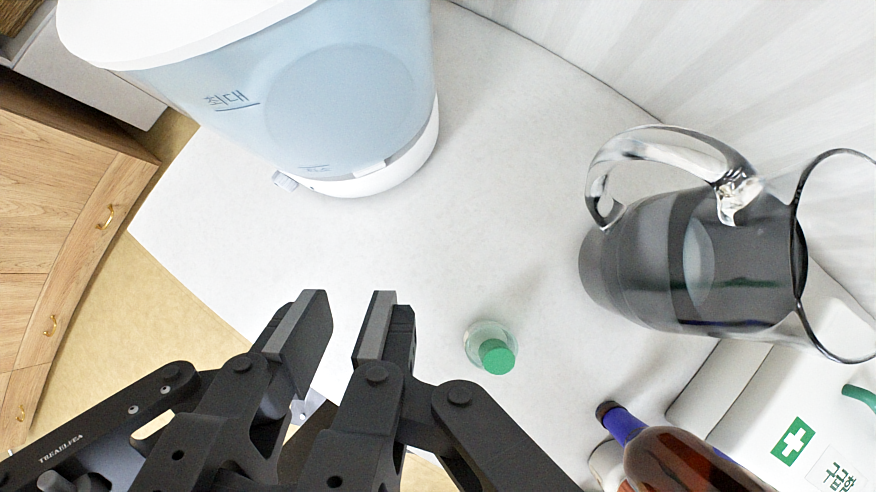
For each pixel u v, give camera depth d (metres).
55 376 1.107
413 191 0.309
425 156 0.287
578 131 0.306
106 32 0.073
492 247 0.305
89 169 0.795
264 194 0.314
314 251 0.310
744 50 0.175
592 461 0.283
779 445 0.190
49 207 0.737
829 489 0.183
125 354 1.095
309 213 0.312
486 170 0.308
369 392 0.071
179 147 1.118
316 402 1.049
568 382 0.298
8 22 0.467
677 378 0.293
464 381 0.075
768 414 0.192
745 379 0.231
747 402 0.214
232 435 0.058
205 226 0.316
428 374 0.302
